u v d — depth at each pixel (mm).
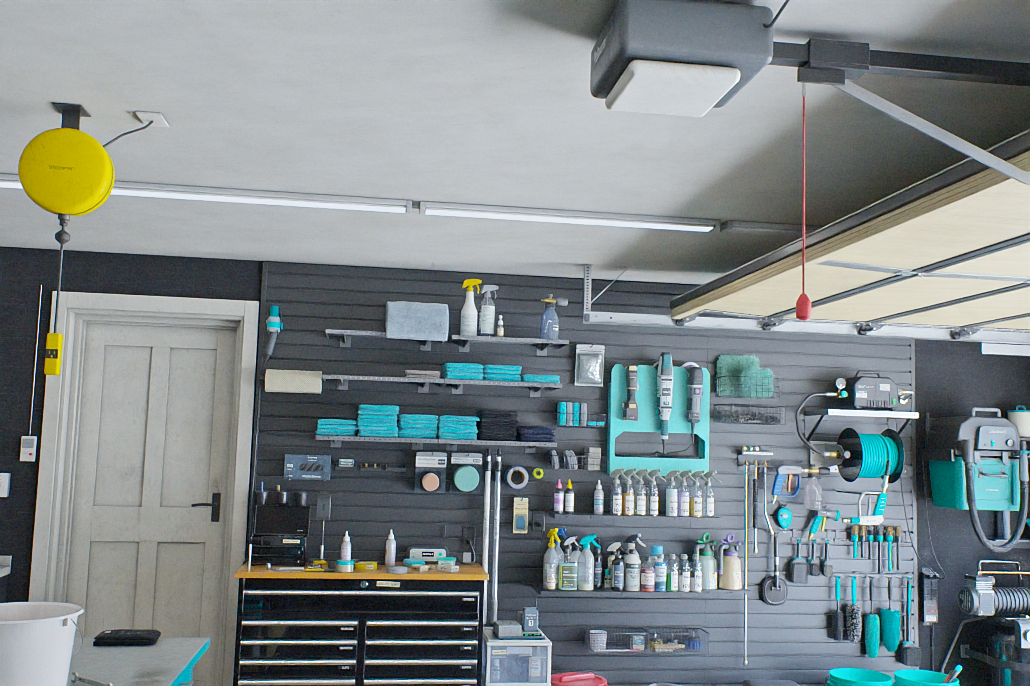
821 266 3714
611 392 5263
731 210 3782
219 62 2446
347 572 4605
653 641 5089
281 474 5067
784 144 2958
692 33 1981
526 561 5190
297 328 5133
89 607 5030
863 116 2696
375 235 4435
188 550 5123
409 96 2642
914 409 5578
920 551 5526
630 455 5253
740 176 3313
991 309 4522
